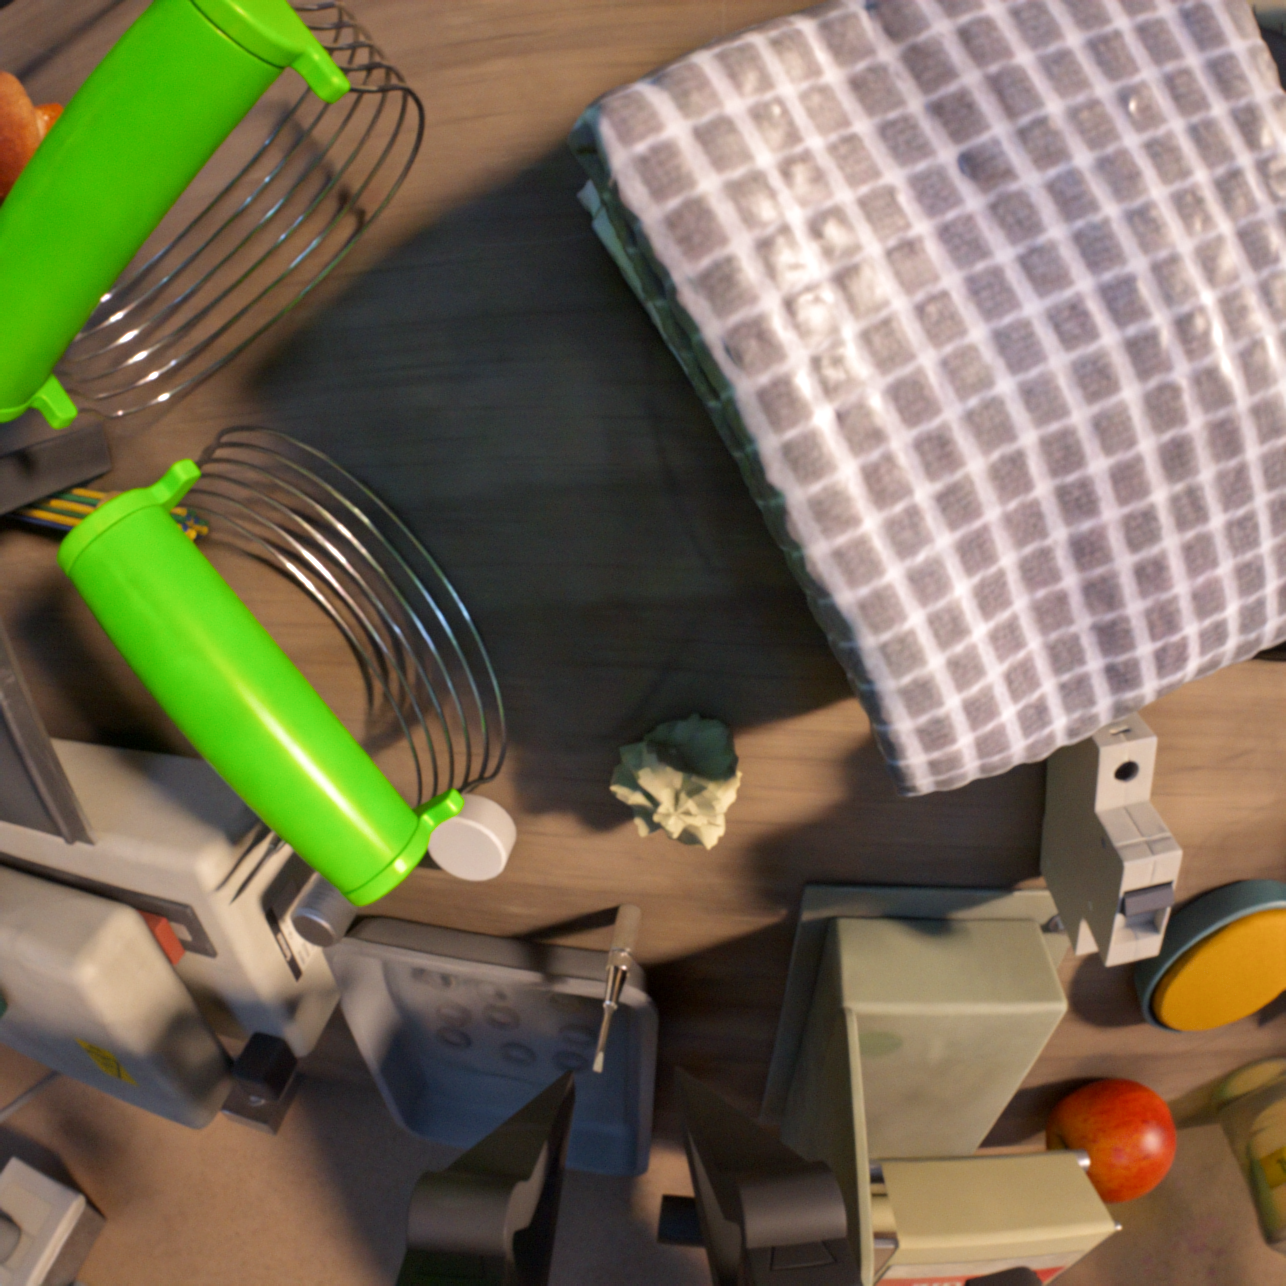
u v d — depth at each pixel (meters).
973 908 0.261
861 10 0.094
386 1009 0.336
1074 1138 0.287
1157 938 0.177
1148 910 0.167
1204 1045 0.304
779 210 0.105
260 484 0.214
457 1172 0.126
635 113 0.094
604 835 0.268
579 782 0.257
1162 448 0.116
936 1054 0.238
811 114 0.102
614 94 0.096
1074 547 0.130
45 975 0.180
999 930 0.255
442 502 0.211
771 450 0.121
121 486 0.219
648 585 0.217
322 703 0.165
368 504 0.214
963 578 0.134
